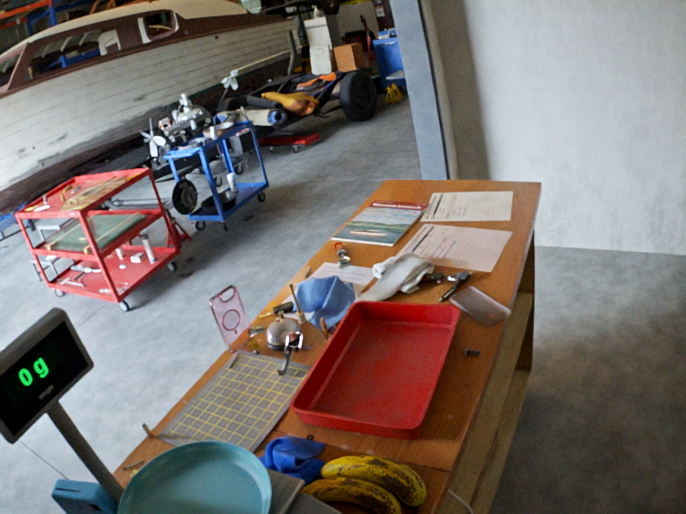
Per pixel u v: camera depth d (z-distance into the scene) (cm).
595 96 239.8
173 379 265.0
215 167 633.5
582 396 191.1
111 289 325.1
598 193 268.2
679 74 205.6
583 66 234.3
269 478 63.7
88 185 373.5
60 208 333.8
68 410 254.1
